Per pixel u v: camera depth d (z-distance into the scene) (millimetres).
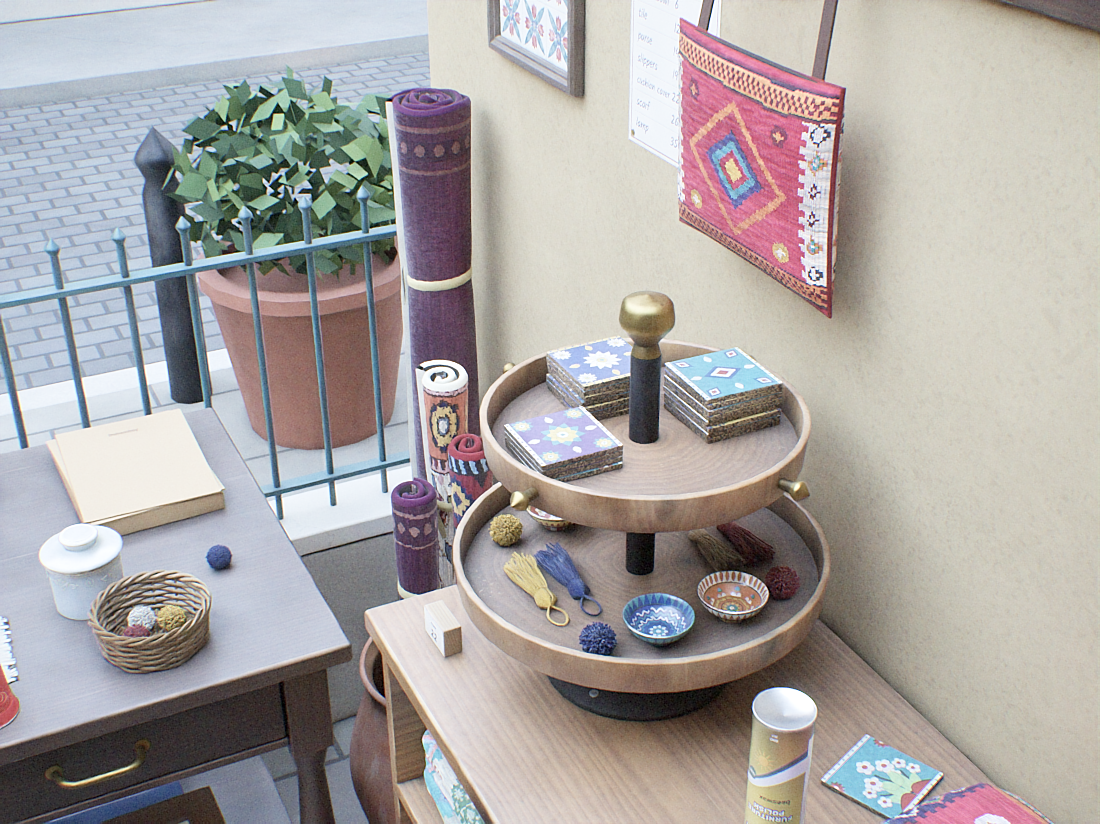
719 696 1614
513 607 1547
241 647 1873
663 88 1803
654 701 1593
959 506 1453
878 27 1401
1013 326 1322
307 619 1924
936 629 1535
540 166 2196
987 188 1312
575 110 2044
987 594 1444
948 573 1494
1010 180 1283
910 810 1333
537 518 1649
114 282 2356
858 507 1618
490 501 1691
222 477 2241
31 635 1899
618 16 1869
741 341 1770
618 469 1469
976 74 1292
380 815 2356
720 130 1534
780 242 1494
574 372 1554
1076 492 1295
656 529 1382
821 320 1602
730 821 1448
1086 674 1337
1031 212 1268
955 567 1481
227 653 1862
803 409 1510
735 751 1536
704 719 1581
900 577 1574
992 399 1371
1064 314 1260
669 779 1500
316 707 1939
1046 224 1255
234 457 2294
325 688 1931
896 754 1520
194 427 2380
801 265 1478
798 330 1649
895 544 1569
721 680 1445
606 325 2110
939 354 1428
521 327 2412
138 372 2458
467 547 1641
